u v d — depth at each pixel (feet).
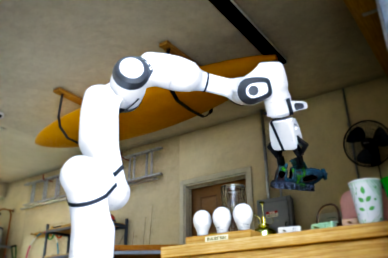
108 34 12.032
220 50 12.783
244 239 3.761
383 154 13.449
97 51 12.792
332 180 14.114
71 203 3.542
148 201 18.443
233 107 16.239
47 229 19.479
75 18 11.384
